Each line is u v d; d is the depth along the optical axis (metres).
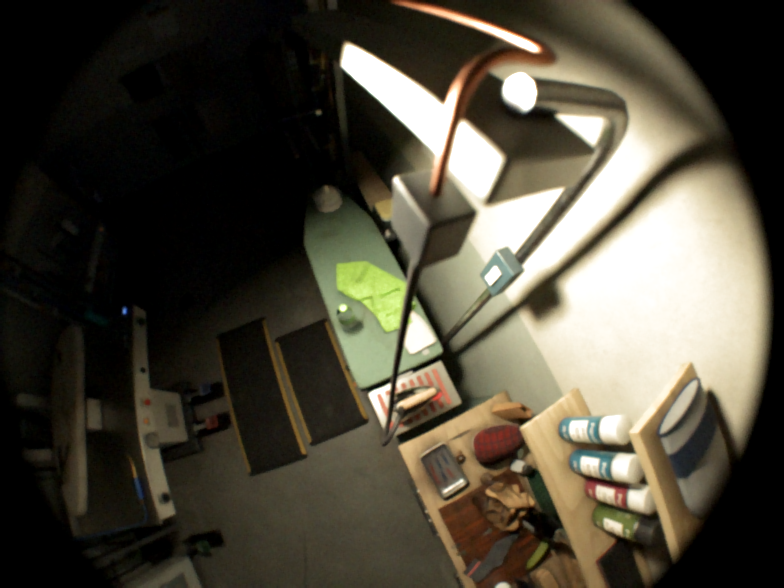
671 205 0.257
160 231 2.456
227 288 2.149
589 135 0.341
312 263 1.208
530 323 0.725
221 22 1.581
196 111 2.292
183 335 1.956
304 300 2.110
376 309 1.073
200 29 1.540
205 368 1.849
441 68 0.201
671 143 0.217
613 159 0.320
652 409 0.262
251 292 2.135
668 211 0.265
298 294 2.132
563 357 0.625
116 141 1.986
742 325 0.187
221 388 1.784
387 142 1.176
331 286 1.157
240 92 2.369
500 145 0.141
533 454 0.537
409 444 0.910
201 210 2.567
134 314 1.232
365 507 1.487
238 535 1.343
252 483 1.517
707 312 0.242
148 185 2.709
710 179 0.185
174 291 2.132
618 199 0.344
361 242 1.259
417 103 0.186
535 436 0.547
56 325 1.229
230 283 2.170
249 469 1.551
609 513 0.401
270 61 1.358
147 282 2.164
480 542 0.741
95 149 1.880
